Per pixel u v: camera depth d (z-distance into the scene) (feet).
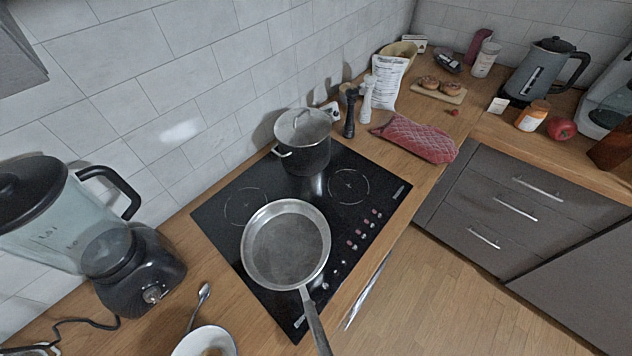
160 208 2.383
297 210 2.420
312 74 3.158
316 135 2.416
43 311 2.003
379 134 3.047
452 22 4.197
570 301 3.602
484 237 4.126
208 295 1.997
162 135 2.049
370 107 3.172
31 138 1.456
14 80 0.611
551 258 3.487
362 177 2.691
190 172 2.447
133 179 2.042
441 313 4.423
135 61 1.661
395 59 2.953
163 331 1.872
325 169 2.795
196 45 1.910
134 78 1.704
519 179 3.062
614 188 2.447
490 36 3.826
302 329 1.814
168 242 2.152
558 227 3.168
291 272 2.066
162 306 1.985
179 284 2.089
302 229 2.314
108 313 1.975
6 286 1.722
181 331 1.865
